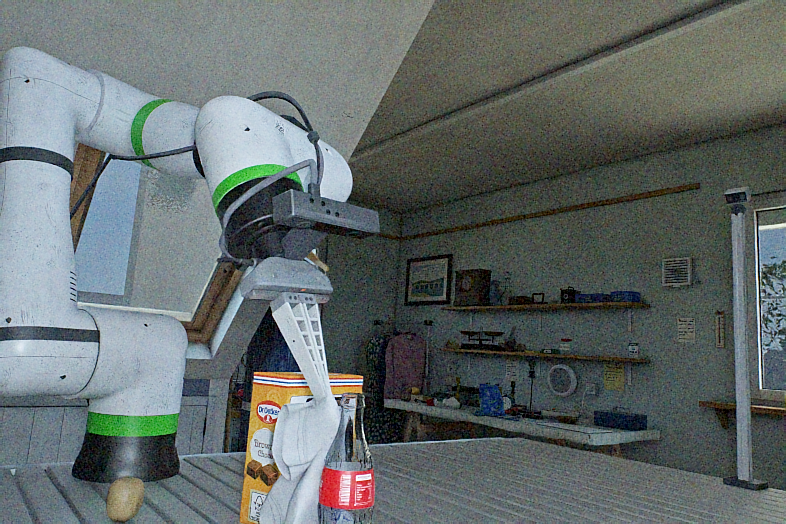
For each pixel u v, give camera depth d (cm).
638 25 240.2
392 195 526.6
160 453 87.7
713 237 343.6
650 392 359.9
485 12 238.3
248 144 62.9
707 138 351.5
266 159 62.5
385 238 572.6
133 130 94.5
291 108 202.6
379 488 90.6
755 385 315.9
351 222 58.2
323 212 55.3
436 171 449.3
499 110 331.4
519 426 339.6
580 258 414.0
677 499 97.5
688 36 245.8
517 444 147.6
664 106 312.6
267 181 58.3
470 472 107.9
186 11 168.6
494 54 270.7
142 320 88.7
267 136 64.5
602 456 137.3
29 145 80.9
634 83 289.5
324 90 203.1
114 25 163.5
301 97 201.4
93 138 93.3
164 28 169.2
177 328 93.4
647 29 242.7
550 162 412.0
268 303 261.8
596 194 411.3
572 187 428.4
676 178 366.8
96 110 91.2
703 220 349.7
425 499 85.7
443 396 462.6
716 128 336.3
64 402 239.6
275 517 57.1
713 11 224.2
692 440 336.3
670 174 370.3
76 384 79.5
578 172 426.1
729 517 87.1
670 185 369.2
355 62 200.9
